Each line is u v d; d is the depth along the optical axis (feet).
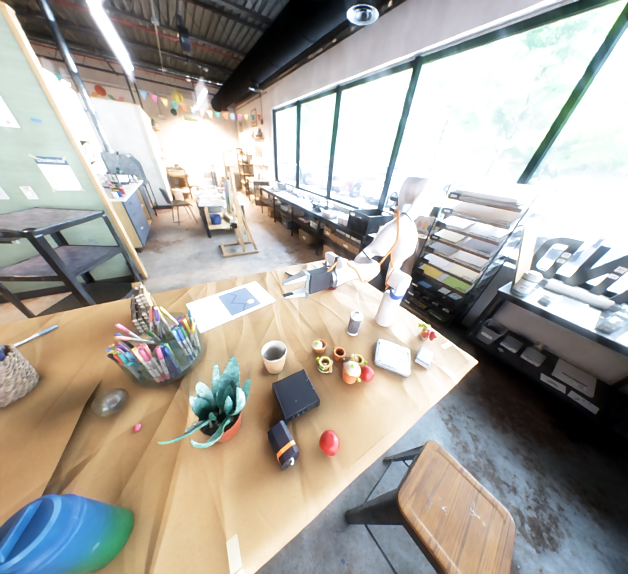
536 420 5.131
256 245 13.368
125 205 9.828
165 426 1.981
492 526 2.139
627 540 3.503
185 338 2.364
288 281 1.730
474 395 5.570
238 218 10.834
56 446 1.731
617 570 3.217
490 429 4.854
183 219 16.796
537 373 5.313
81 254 6.171
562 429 4.997
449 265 6.714
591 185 18.274
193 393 2.270
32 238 4.470
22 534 0.925
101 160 13.390
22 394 2.086
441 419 4.954
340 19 6.820
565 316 4.492
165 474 1.693
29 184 5.978
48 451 1.704
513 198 4.777
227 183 9.904
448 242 6.258
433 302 7.515
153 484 1.637
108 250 6.542
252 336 3.050
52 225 4.814
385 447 2.017
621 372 5.042
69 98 11.282
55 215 5.450
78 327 2.915
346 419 2.175
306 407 2.120
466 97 58.154
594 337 4.134
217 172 30.517
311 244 14.266
